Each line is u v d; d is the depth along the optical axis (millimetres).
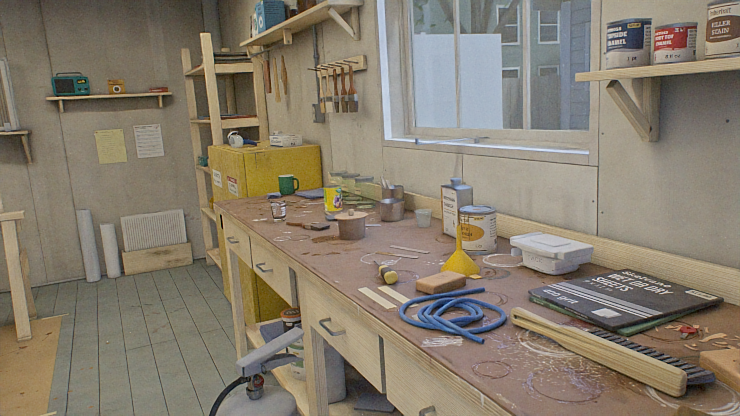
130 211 4941
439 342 1054
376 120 2520
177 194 5090
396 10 2411
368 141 2624
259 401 1428
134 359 3198
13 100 4336
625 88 1332
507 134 1911
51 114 4589
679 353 959
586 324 1095
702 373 849
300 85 3361
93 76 4678
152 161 4962
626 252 1366
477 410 916
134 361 3172
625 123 1345
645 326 1054
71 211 4745
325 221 2194
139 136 4886
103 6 4642
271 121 4015
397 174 2409
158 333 3548
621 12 1316
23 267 3616
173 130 5001
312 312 1641
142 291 4408
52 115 4592
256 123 4056
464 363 966
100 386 2910
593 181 1455
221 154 3410
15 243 3628
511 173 1738
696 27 1086
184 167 5084
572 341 977
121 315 3913
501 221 1779
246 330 2912
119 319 3839
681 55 1084
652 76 1148
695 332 1032
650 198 1312
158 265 4975
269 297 3190
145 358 3201
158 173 4996
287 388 2290
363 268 1548
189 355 3199
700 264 1201
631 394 842
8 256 3606
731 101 1121
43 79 4533
